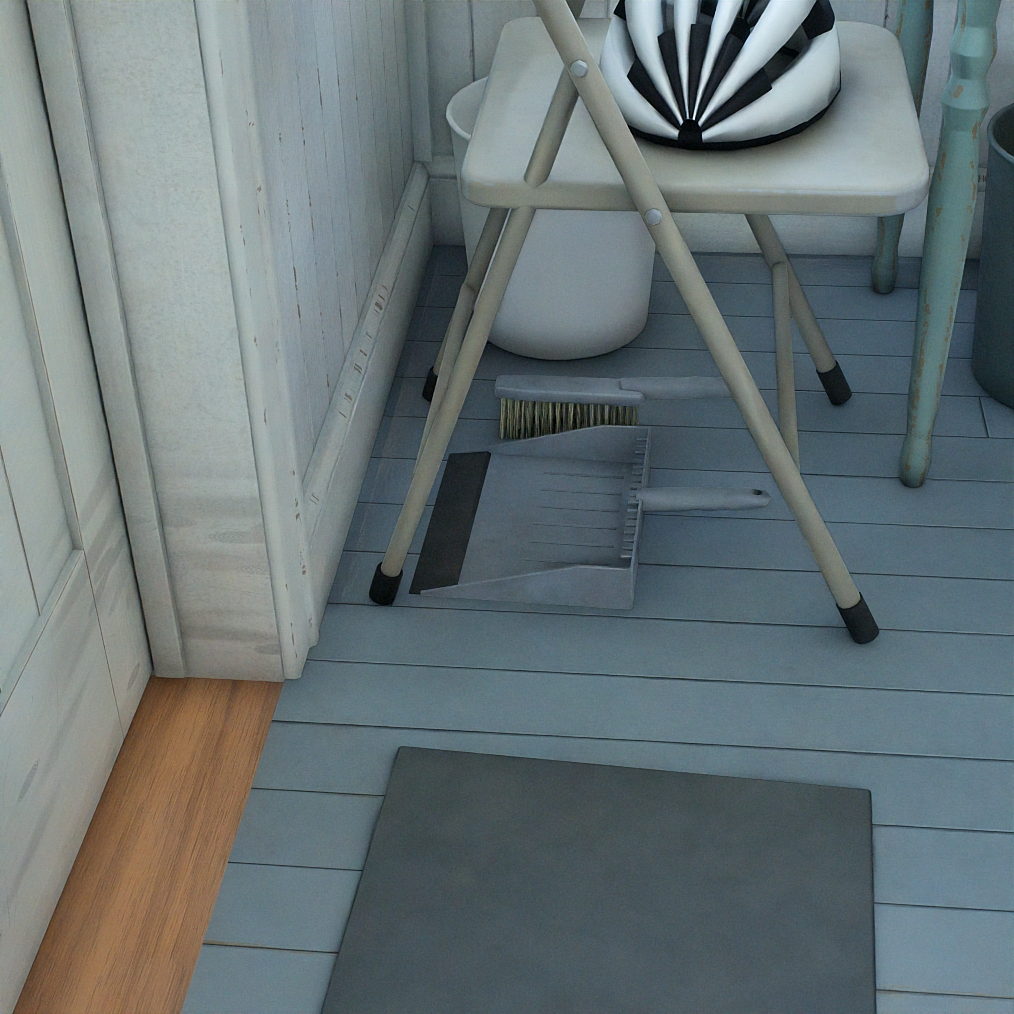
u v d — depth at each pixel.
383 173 1.953
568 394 1.827
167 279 1.314
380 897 1.327
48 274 1.252
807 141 1.411
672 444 1.846
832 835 1.368
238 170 1.266
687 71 1.364
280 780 1.446
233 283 1.316
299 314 1.554
